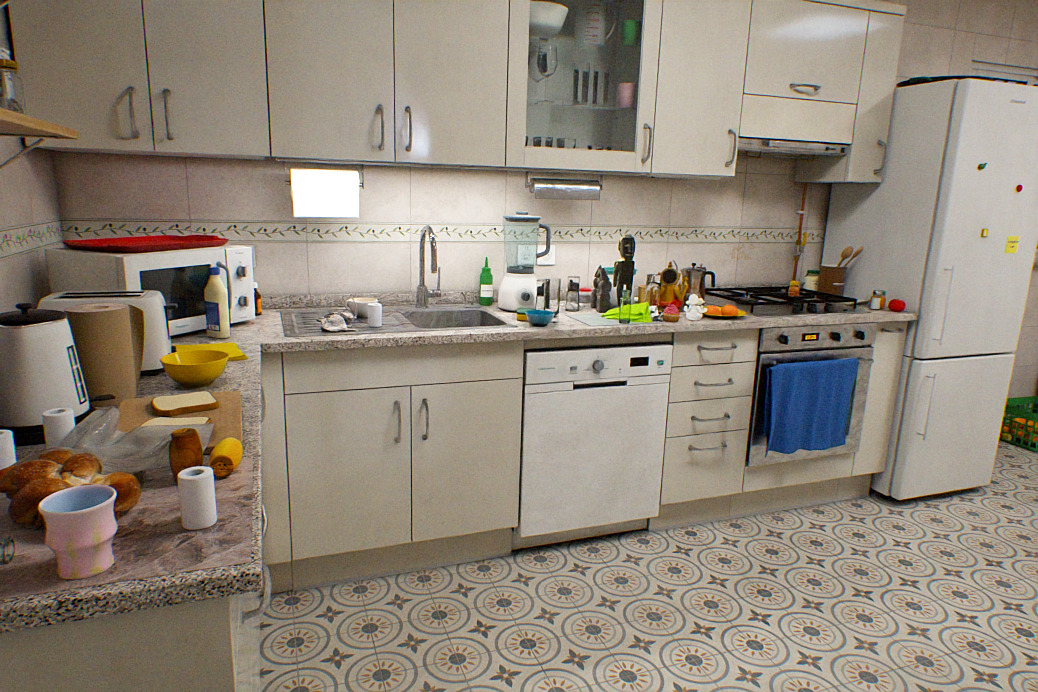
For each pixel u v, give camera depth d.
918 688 1.954
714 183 3.155
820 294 3.142
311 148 2.219
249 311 2.281
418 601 2.296
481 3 2.304
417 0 2.232
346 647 2.056
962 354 3.020
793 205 3.337
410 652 2.042
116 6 1.957
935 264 2.859
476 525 2.453
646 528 2.847
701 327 2.556
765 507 3.013
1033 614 2.326
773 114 2.801
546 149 2.495
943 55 3.457
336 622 2.173
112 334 1.401
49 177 2.202
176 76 2.045
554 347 2.459
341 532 2.281
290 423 2.142
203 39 2.048
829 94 2.872
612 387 2.519
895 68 2.962
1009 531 2.915
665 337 2.570
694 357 2.624
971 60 3.528
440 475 2.361
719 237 3.229
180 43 2.030
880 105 2.977
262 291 2.574
